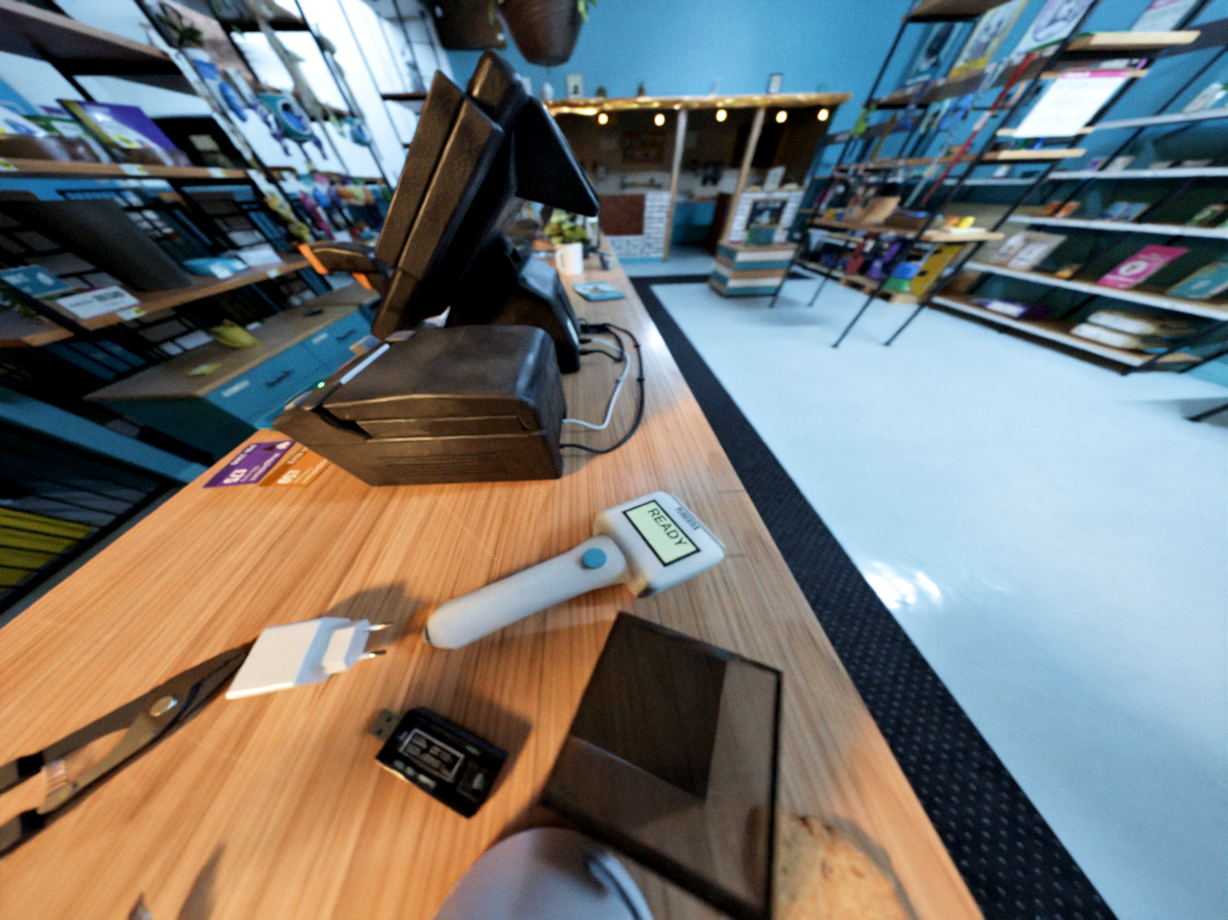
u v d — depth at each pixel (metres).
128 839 0.139
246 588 0.226
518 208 0.363
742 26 3.278
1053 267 2.577
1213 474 1.364
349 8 3.064
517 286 0.350
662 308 3.344
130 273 1.039
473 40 3.224
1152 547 1.106
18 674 0.188
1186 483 1.328
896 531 1.178
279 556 0.246
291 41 3.211
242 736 0.164
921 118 2.104
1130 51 1.229
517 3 1.086
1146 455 1.464
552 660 0.188
